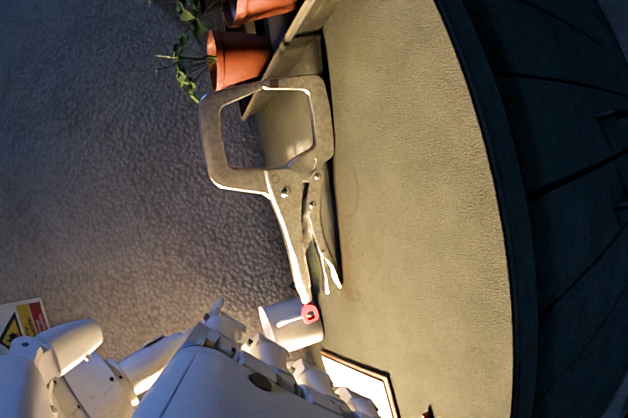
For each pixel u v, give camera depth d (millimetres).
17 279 456
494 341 195
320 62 345
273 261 630
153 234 564
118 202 547
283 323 481
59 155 510
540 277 232
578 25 341
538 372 230
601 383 304
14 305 444
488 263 195
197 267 585
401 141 254
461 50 181
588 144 286
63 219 507
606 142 313
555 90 268
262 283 620
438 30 187
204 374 62
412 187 255
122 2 562
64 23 513
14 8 443
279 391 74
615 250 304
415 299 279
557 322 241
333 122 350
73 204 516
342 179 360
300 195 356
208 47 480
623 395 559
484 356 206
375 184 303
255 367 80
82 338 87
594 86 322
